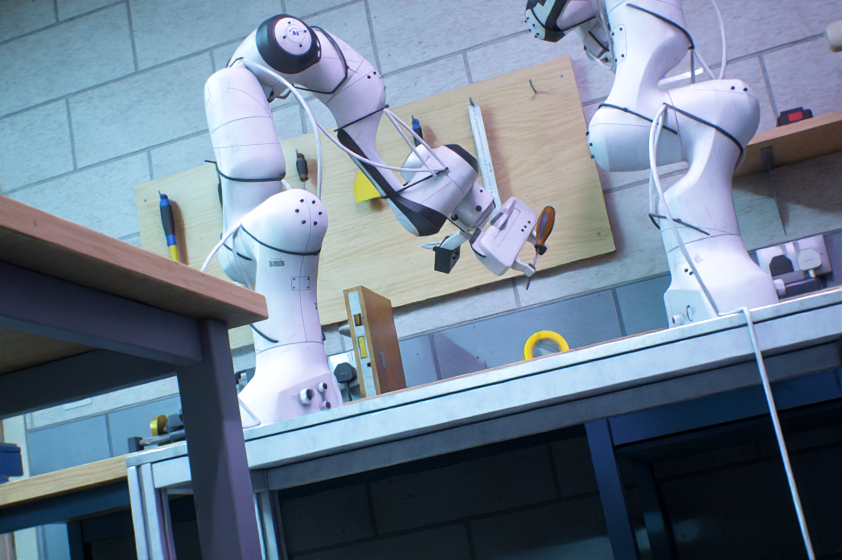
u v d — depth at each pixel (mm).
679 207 1706
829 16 2690
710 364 1510
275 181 1974
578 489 2672
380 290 2876
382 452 2018
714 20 2770
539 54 2888
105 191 3197
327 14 3087
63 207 3229
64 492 2330
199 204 3072
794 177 2650
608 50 2331
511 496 2715
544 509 2687
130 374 1087
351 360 2864
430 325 2848
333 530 2830
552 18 2226
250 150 1924
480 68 2928
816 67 2679
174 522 2872
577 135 2794
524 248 2784
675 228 1552
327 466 2043
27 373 1121
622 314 2712
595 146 1767
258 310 1098
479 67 2930
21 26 3383
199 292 988
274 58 1962
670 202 1717
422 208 2130
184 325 1036
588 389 1535
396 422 1605
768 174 2668
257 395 1776
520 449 2663
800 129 2432
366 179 2899
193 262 3046
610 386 1537
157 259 931
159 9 3249
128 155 3199
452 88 2941
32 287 828
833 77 2663
